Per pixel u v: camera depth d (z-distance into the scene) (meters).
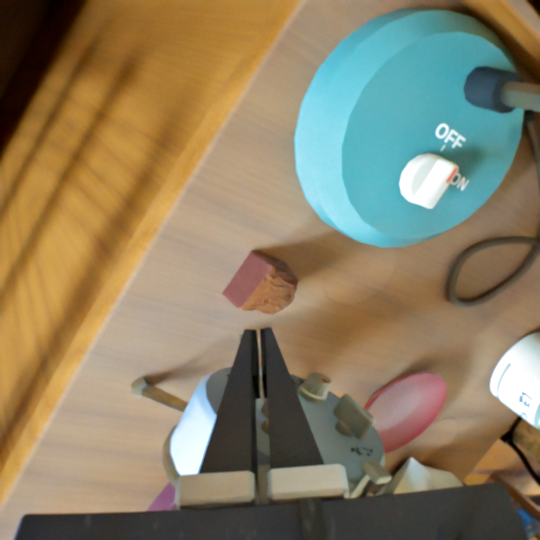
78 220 0.357
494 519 0.135
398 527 0.137
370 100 0.252
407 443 0.428
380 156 0.269
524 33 0.270
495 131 0.295
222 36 0.295
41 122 0.522
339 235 0.317
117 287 0.275
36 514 0.149
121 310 0.278
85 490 0.324
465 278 0.386
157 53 0.358
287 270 0.295
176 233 0.272
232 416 0.193
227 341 0.317
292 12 0.245
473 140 0.290
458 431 0.485
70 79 0.499
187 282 0.288
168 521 0.145
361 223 0.287
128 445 0.322
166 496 0.344
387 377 0.399
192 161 0.261
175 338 0.301
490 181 0.312
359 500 0.146
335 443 0.257
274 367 0.218
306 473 0.162
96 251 0.320
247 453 0.176
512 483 2.206
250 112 0.259
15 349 0.369
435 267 0.366
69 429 0.298
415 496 0.145
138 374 0.301
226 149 0.262
